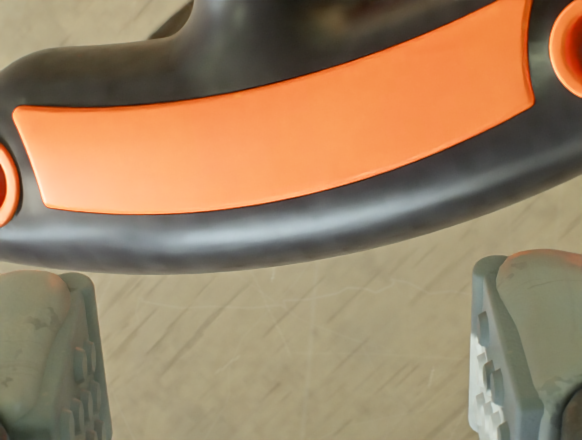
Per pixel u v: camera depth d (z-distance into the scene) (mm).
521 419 117
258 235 190
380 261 216
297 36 185
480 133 182
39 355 124
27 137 196
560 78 175
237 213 188
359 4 187
